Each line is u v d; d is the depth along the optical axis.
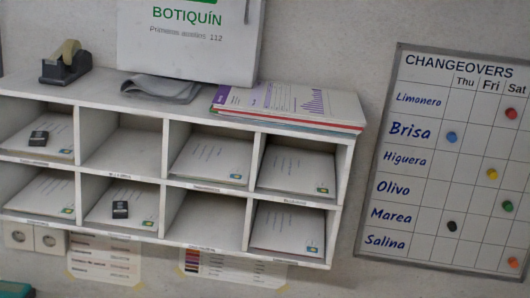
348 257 1.410
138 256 1.473
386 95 1.226
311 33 1.200
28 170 1.268
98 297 1.542
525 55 1.173
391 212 1.336
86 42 1.259
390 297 1.444
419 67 1.194
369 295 1.448
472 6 1.145
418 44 1.186
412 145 1.265
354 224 1.371
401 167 1.288
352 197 1.343
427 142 1.258
